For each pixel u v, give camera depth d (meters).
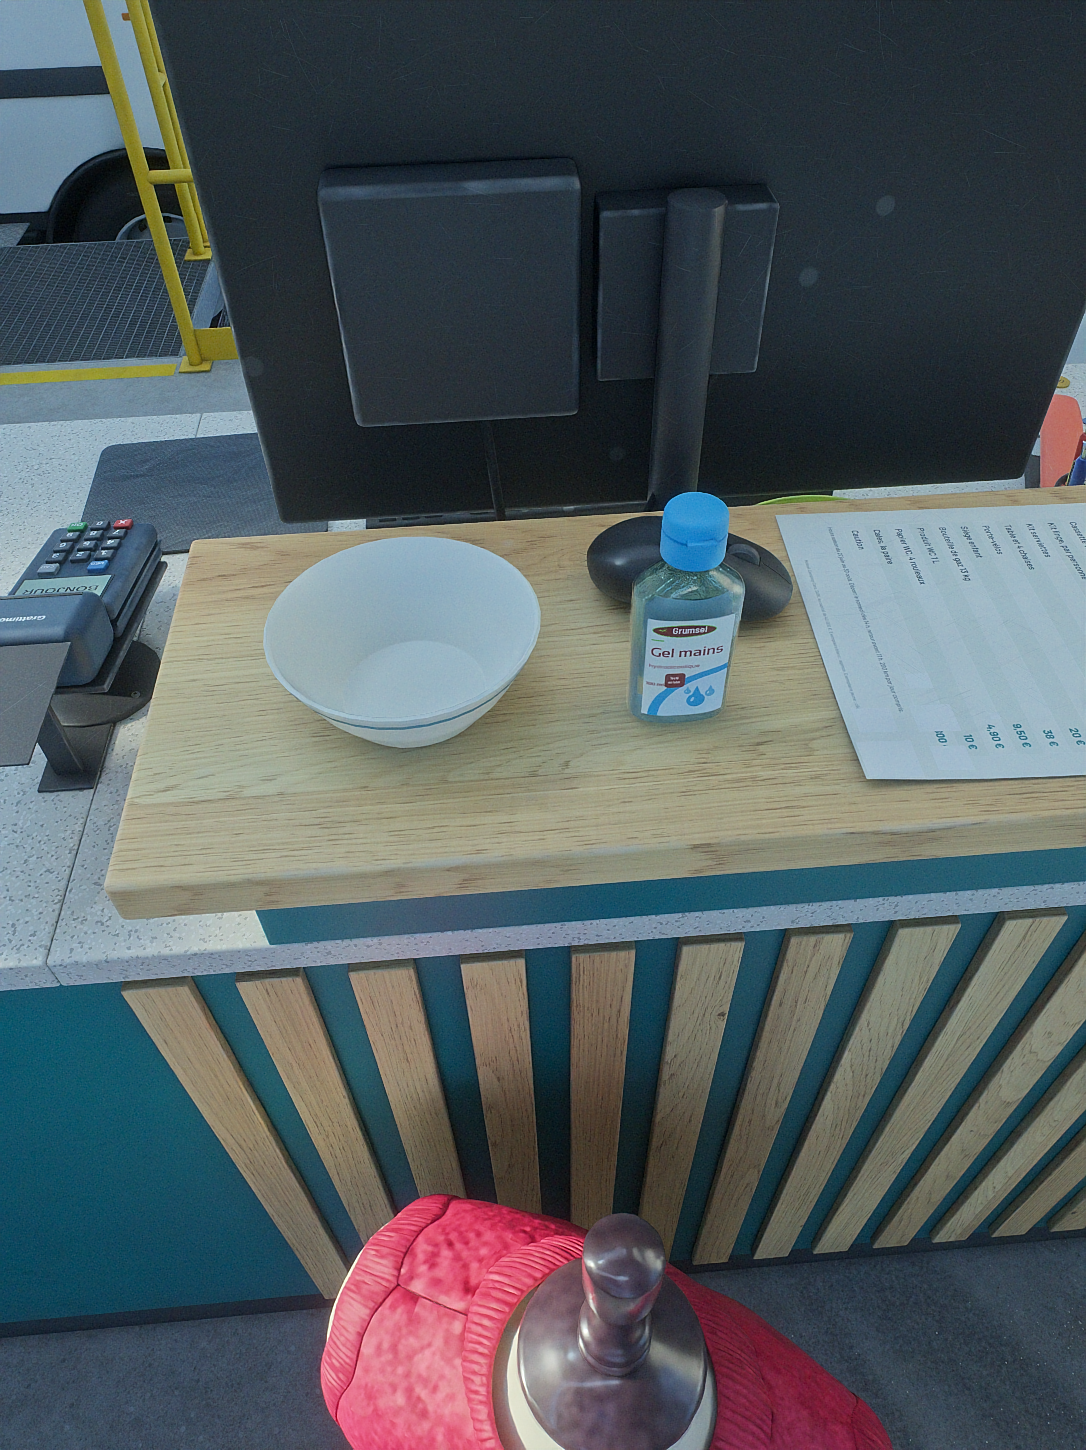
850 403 0.687
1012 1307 1.317
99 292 3.385
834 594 0.563
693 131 0.556
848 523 0.607
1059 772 0.474
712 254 0.548
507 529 0.610
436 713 0.439
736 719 0.502
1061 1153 1.087
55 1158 0.894
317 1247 1.091
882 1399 1.252
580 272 0.576
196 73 0.518
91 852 0.700
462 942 0.663
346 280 0.564
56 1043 0.743
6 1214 0.982
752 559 0.535
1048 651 0.530
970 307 0.643
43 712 0.625
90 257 3.576
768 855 0.462
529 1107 0.865
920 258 0.618
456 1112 0.890
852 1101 0.912
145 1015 0.699
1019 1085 0.916
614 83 0.536
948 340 0.659
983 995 0.779
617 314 0.596
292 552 0.598
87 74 3.482
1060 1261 1.353
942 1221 1.230
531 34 0.517
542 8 0.510
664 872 0.465
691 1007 0.755
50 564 0.779
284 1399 1.262
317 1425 1.243
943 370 0.674
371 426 0.671
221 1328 1.316
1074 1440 1.220
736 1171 1.022
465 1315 0.646
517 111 0.542
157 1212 1.010
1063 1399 1.248
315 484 0.700
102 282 3.438
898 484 0.739
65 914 0.667
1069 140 0.575
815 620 0.549
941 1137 1.027
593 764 0.484
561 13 0.512
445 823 0.462
